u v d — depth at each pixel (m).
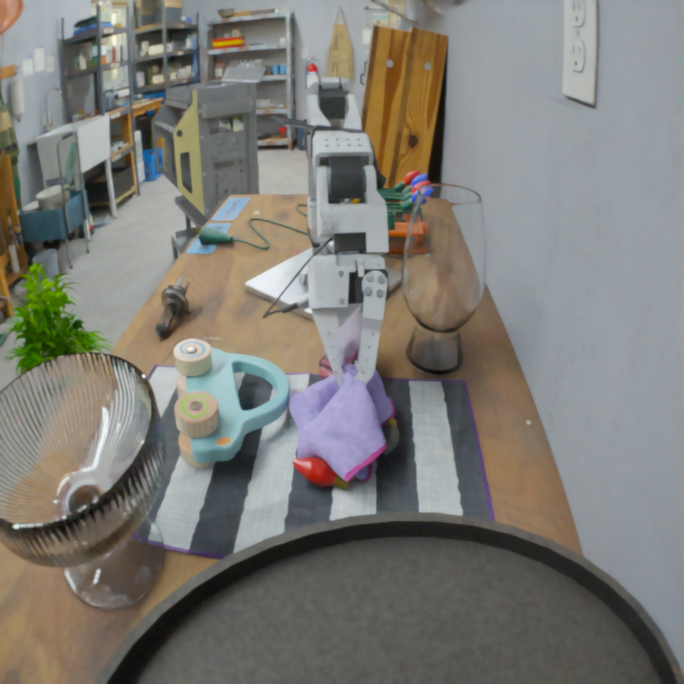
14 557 0.292
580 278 0.360
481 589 0.181
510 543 0.196
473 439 0.424
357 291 0.393
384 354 0.541
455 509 0.359
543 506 0.352
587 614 0.159
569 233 0.381
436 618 0.170
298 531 0.202
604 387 0.309
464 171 0.841
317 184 0.391
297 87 5.780
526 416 0.447
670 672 0.114
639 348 0.258
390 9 1.385
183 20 4.943
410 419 0.450
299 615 0.175
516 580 0.182
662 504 0.209
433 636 0.163
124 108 3.824
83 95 3.758
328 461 0.368
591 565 0.172
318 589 0.186
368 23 5.294
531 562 0.190
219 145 2.382
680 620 0.158
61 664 0.227
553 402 0.414
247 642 0.163
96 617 0.267
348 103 0.476
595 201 0.324
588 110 0.317
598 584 0.166
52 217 2.737
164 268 2.904
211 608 0.177
